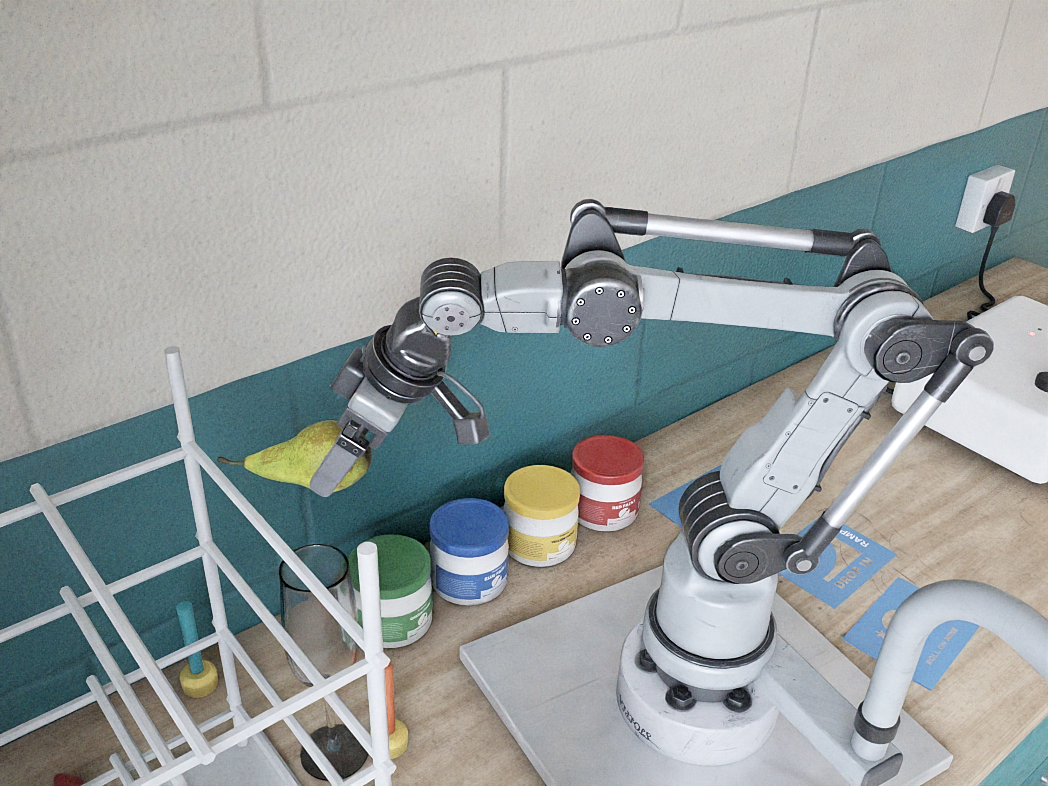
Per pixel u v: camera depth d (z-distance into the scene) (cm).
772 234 71.7
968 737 91.1
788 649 85.2
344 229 86.7
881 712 73.2
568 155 99.6
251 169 78.7
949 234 159.8
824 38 117.2
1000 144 157.5
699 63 105.6
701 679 82.4
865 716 74.6
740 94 112.1
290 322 87.4
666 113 105.8
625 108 101.7
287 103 78.1
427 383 71.2
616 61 98.1
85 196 71.4
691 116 108.5
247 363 86.4
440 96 86.9
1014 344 131.9
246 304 83.8
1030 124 161.2
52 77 66.5
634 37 98.2
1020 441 120.0
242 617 99.1
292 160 80.6
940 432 128.8
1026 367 127.0
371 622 53.0
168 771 48.6
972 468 125.6
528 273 67.5
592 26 94.2
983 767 88.7
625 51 98.2
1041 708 94.3
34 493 64.8
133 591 89.3
